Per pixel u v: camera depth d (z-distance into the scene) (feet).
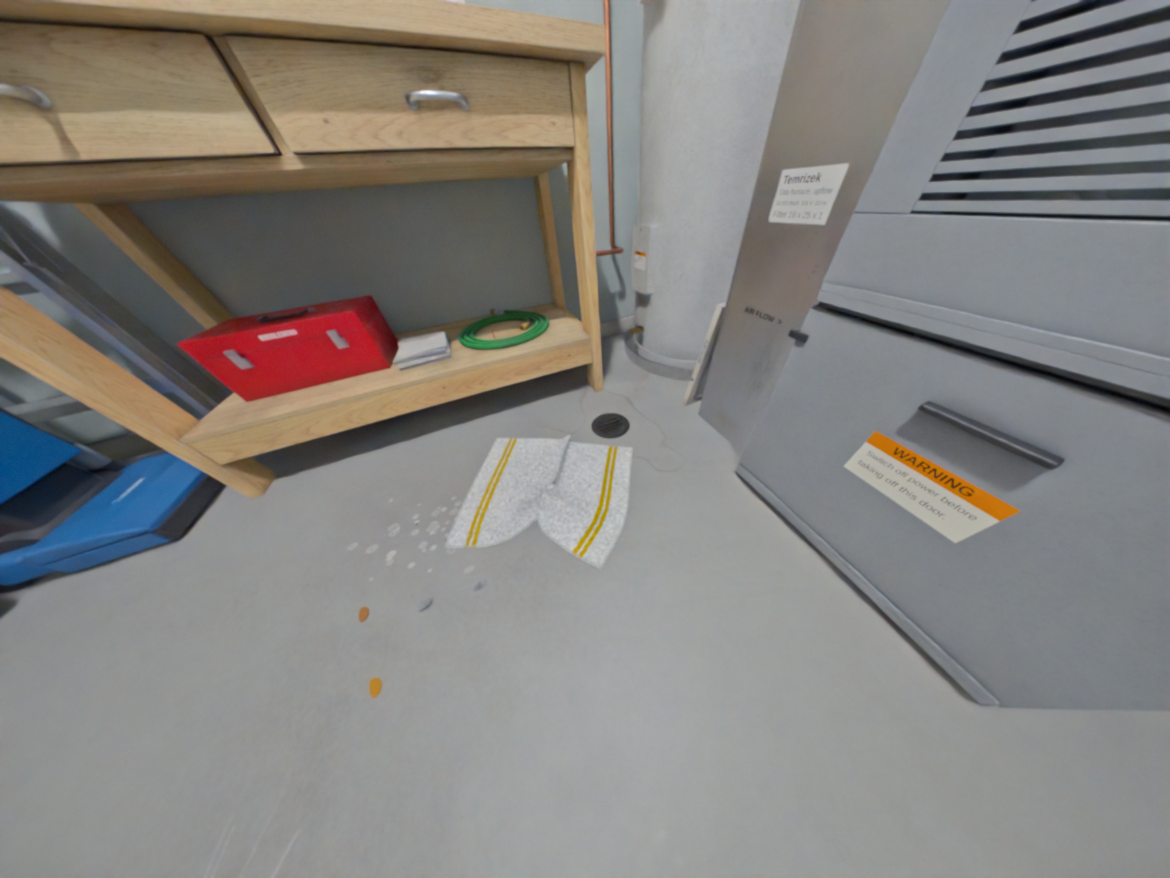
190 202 2.237
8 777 1.206
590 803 1.116
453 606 1.732
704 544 1.970
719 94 2.023
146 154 1.253
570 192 2.310
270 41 1.219
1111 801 1.021
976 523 1.060
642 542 2.010
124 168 1.278
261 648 1.583
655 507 2.231
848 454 1.459
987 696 1.165
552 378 3.917
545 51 1.561
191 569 1.978
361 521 2.248
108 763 1.236
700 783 1.141
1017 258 0.796
